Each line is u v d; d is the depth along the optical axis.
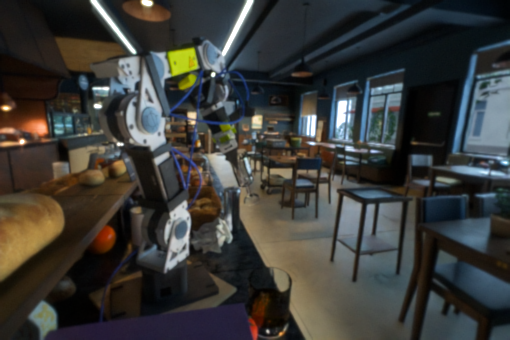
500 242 1.168
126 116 0.365
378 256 2.465
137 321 0.318
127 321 0.318
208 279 0.561
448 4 3.208
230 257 0.695
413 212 3.797
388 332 1.545
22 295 0.309
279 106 10.770
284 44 5.651
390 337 1.508
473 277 1.374
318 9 3.895
